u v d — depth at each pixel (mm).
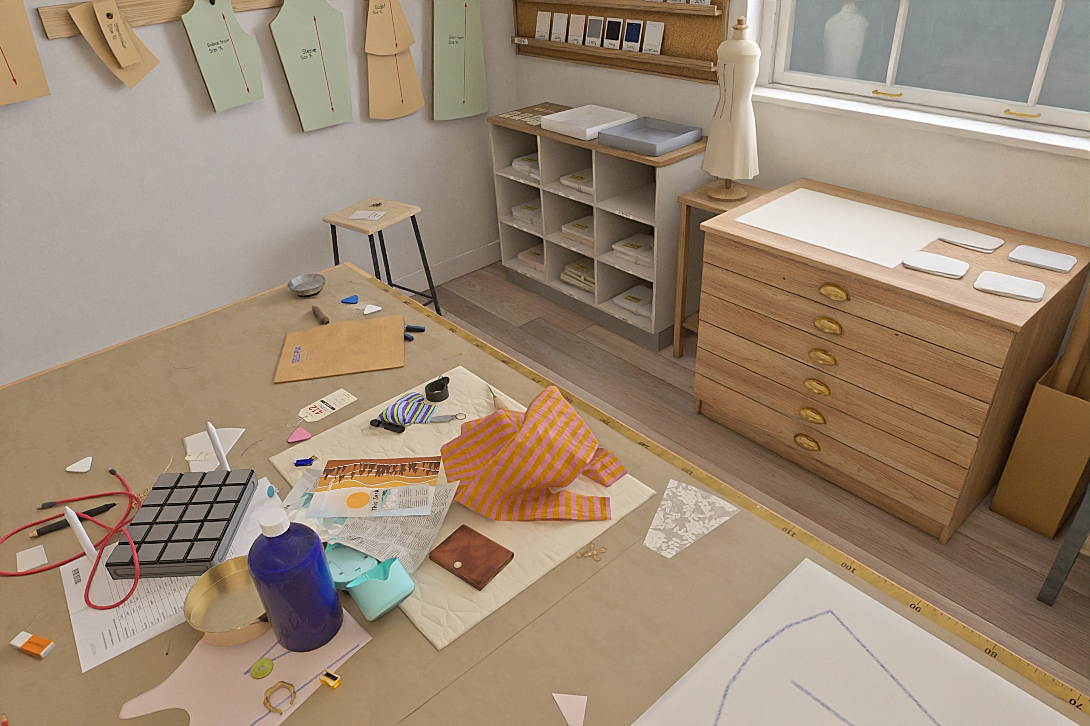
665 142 2821
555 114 3273
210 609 1045
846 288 2123
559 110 3516
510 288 3875
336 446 1360
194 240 3022
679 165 2864
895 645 942
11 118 2458
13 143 2489
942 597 2071
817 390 2317
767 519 1146
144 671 970
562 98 3602
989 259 2096
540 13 3463
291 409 1471
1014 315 1824
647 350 3281
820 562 1068
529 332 3474
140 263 2915
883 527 2309
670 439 2740
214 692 938
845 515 2363
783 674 917
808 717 867
